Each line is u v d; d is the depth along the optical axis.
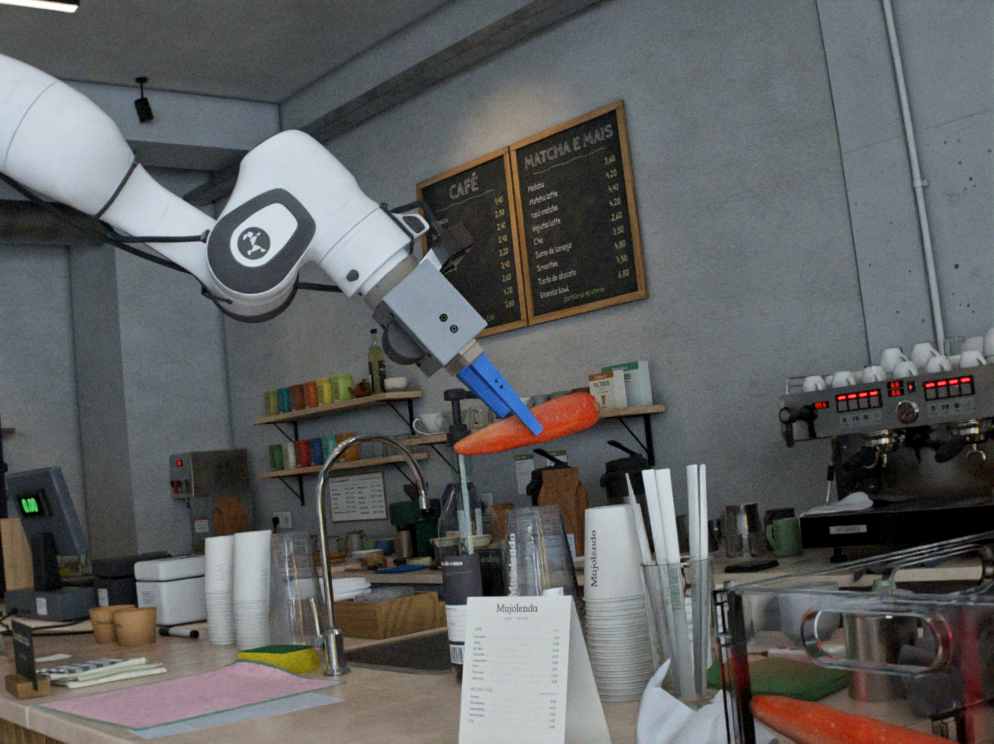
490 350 4.648
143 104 5.198
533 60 4.432
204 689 1.454
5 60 1.119
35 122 1.098
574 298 4.277
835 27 3.411
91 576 5.687
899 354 2.720
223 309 1.253
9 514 6.052
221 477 5.828
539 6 4.110
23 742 1.545
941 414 2.498
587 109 4.222
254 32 4.878
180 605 2.257
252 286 1.139
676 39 3.899
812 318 3.521
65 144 1.106
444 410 4.873
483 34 4.342
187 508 5.803
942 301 3.174
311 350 5.641
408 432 5.064
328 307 5.522
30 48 4.692
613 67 4.121
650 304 4.015
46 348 6.322
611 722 1.063
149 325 6.035
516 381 4.536
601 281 4.173
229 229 1.129
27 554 2.857
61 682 1.568
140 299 6.021
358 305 5.334
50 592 2.562
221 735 1.168
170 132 5.427
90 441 6.265
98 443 6.176
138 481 5.873
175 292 6.160
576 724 0.897
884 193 3.305
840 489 2.888
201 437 6.143
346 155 5.394
